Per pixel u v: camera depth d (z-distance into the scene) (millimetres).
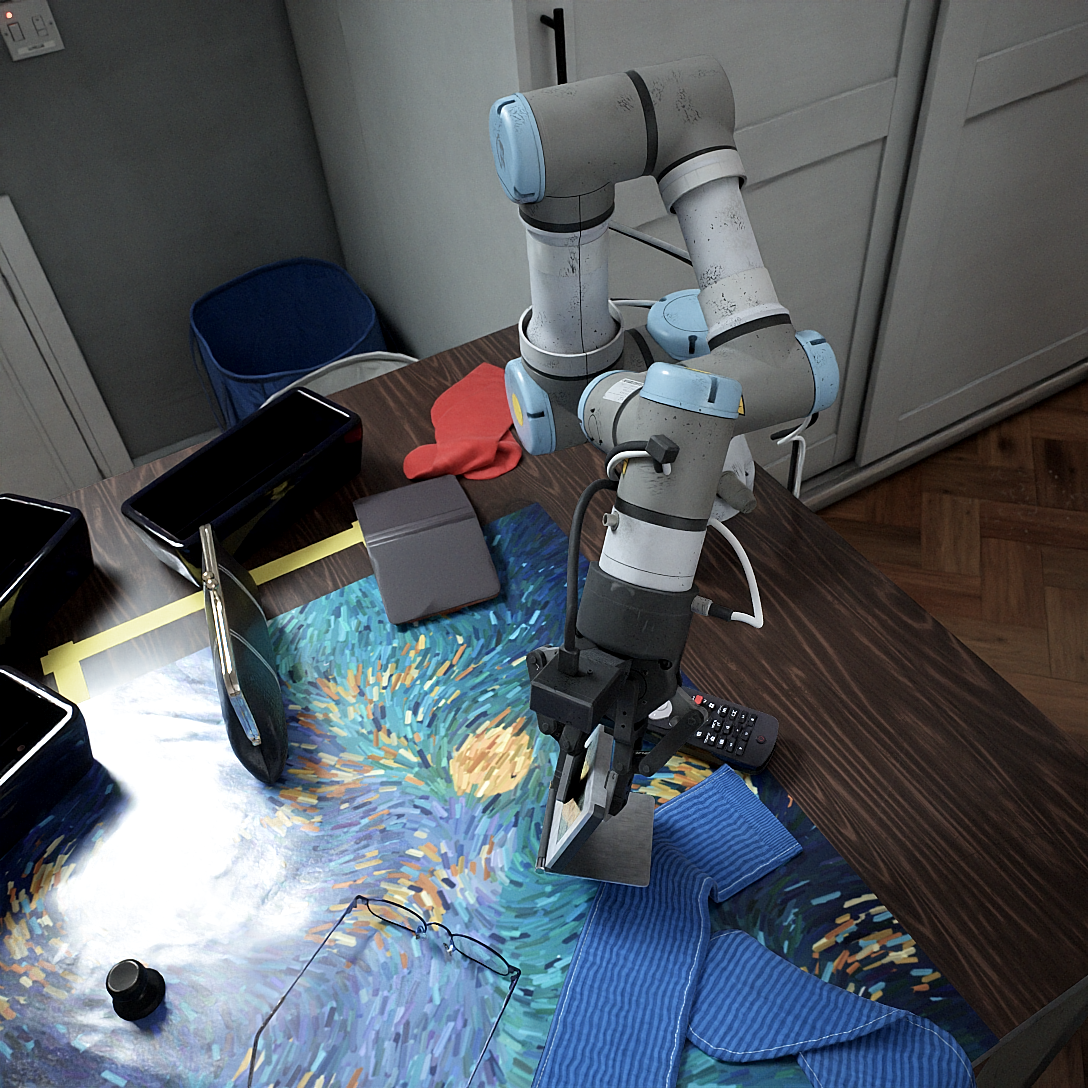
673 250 837
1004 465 2257
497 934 749
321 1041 706
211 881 796
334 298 2180
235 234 2123
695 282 1637
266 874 796
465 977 729
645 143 744
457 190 1529
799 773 825
